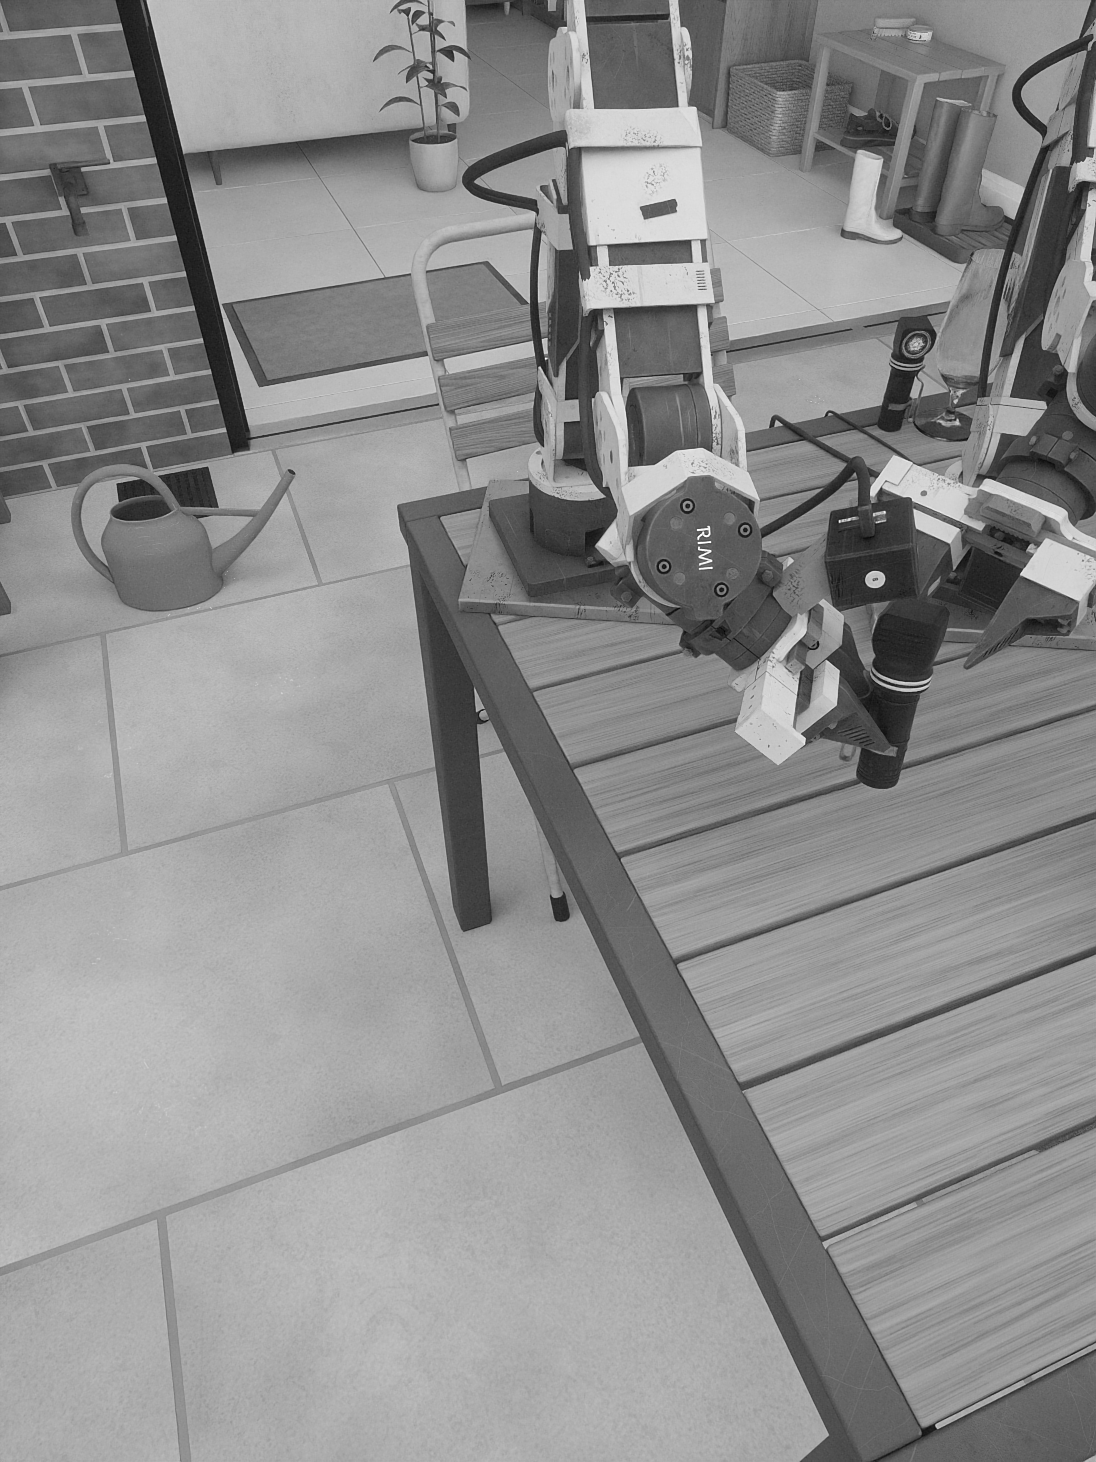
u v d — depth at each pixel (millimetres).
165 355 2276
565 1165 1283
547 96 4797
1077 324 578
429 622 1079
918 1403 482
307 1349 1140
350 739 1813
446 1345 1142
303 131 3840
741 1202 546
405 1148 1299
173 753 1790
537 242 722
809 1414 1095
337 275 3293
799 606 580
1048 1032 616
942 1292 516
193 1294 1180
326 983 1467
